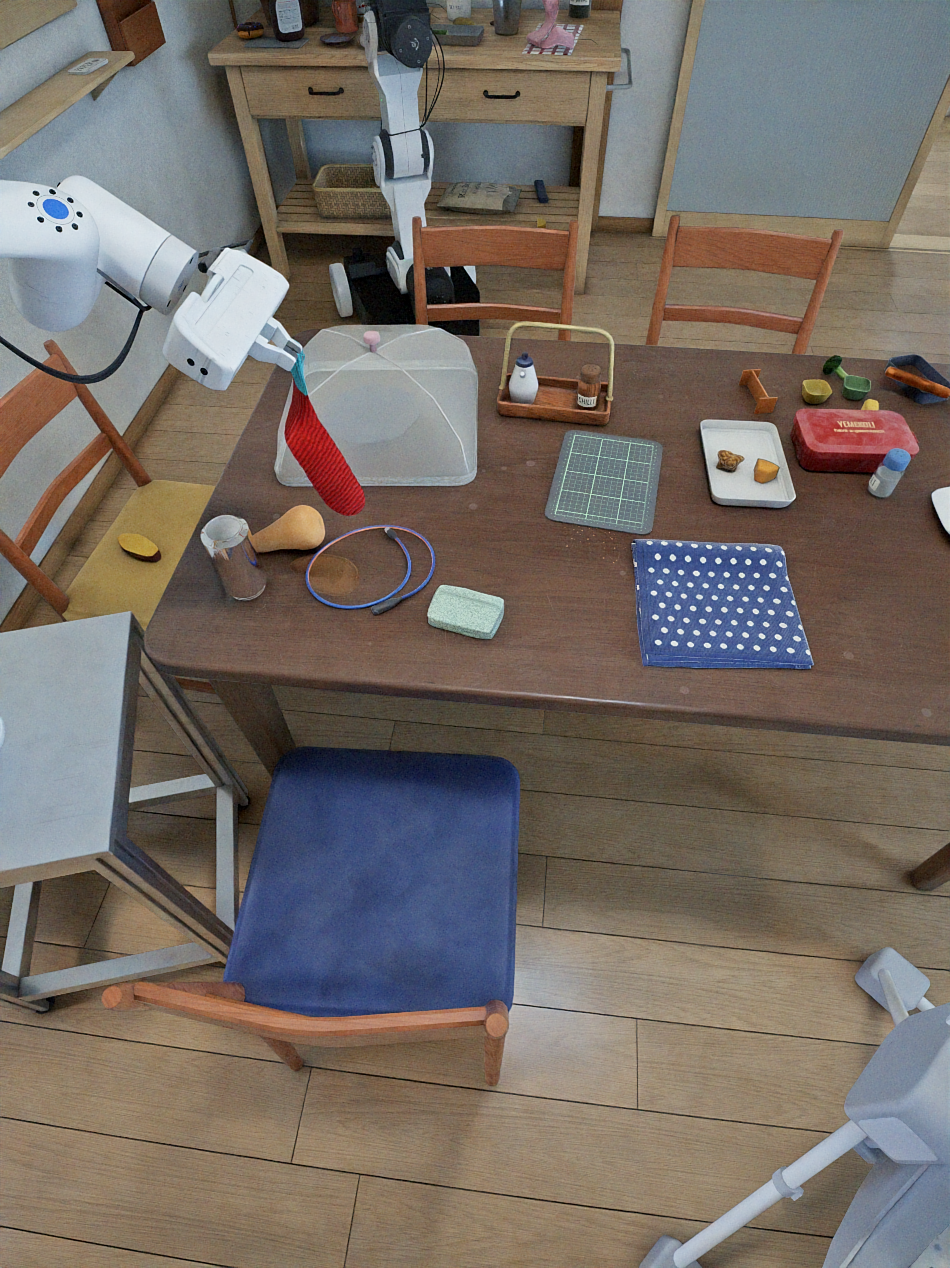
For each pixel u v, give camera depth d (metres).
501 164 3.201
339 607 1.043
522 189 3.141
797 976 1.427
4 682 1.038
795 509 1.158
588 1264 1.166
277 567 1.096
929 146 2.914
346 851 1.106
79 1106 1.307
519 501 1.176
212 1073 1.338
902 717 0.924
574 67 2.366
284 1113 1.299
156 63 2.370
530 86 2.445
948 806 1.637
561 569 1.086
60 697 1.021
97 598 1.427
